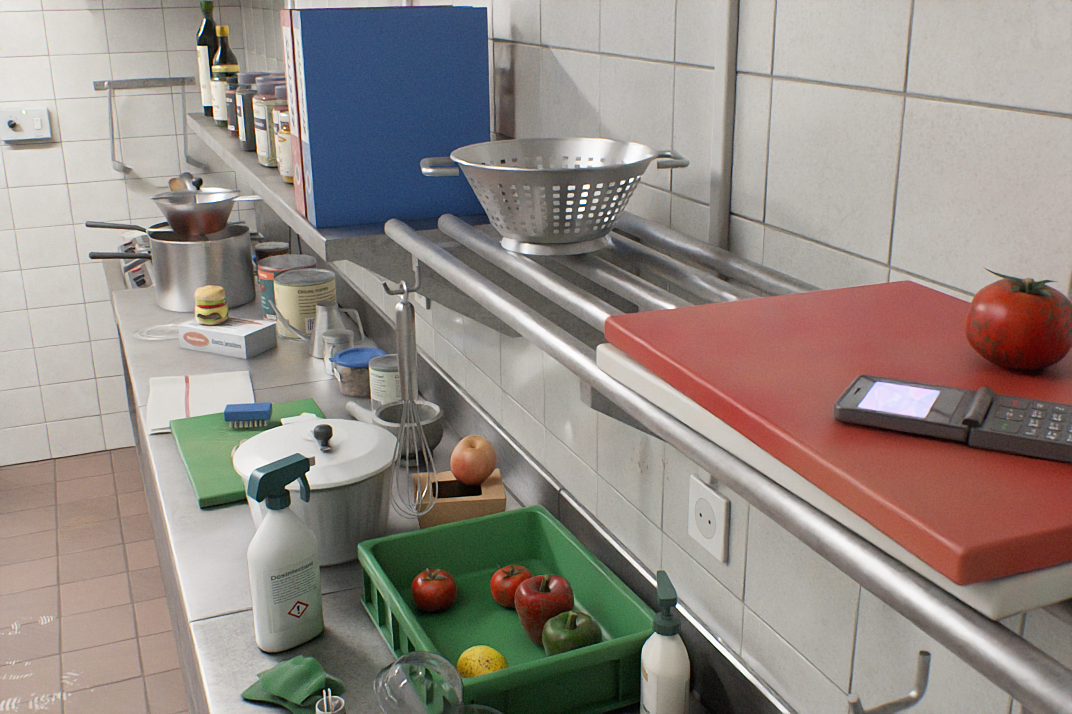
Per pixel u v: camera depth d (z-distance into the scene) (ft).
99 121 13.703
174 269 10.292
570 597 5.048
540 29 5.530
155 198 10.354
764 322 2.753
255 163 7.720
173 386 8.482
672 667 4.385
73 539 12.554
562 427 5.953
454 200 5.924
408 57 5.620
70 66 13.404
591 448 5.635
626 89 4.775
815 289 3.533
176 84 13.890
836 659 3.902
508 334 6.158
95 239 14.082
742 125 3.998
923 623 1.805
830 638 3.918
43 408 14.451
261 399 8.254
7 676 10.100
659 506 5.016
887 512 1.824
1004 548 1.689
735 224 4.129
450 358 7.663
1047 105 2.752
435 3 6.952
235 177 14.512
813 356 2.507
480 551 5.721
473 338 7.141
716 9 4.052
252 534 6.259
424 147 5.784
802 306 2.879
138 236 13.575
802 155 3.696
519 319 3.329
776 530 4.148
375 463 5.836
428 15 5.592
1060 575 1.743
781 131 3.786
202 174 14.341
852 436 2.075
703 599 4.749
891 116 3.275
